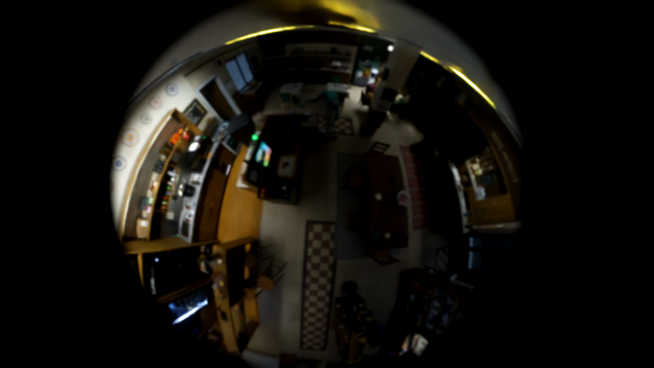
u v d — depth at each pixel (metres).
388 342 0.871
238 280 1.627
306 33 2.446
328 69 3.938
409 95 4.536
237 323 0.997
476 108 1.637
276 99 4.223
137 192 0.633
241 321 1.041
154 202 0.898
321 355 1.030
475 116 1.787
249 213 2.587
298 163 2.277
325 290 1.995
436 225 2.330
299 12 0.077
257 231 2.446
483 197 1.676
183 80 1.000
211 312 1.078
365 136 3.426
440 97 0.347
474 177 2.186
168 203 1.212
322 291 1.984
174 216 1.418
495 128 1.153
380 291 1.937
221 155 2.474
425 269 1.910
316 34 2.497
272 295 1.875
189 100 1.390
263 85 3.617
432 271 1.998
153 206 0.870
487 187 1.669
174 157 1.416
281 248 2.340
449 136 0.285
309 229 2.523
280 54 3.357
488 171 1.590
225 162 2.716
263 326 1.431
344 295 1.940
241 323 1.016
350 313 1.333
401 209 1.968
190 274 1.222
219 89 2.266
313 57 3.623
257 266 2.133
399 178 2.198
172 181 1.372
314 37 2.639
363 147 3.346
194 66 1.046
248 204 2.664
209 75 1.579
